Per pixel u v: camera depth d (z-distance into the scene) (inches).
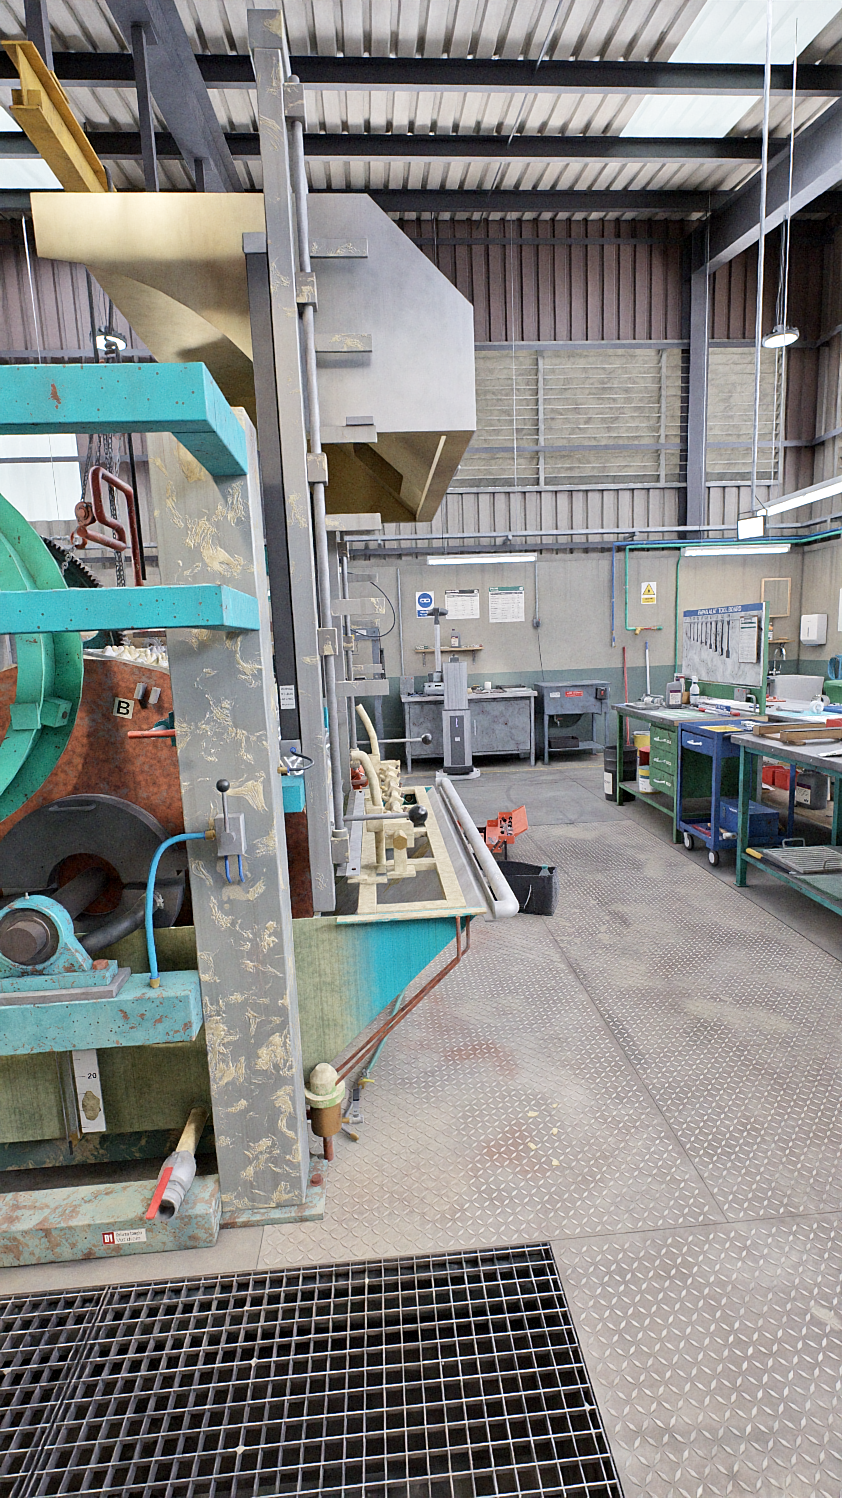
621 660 322.01
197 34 182.45
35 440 297.94
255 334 64.37
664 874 159.59
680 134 235.26
